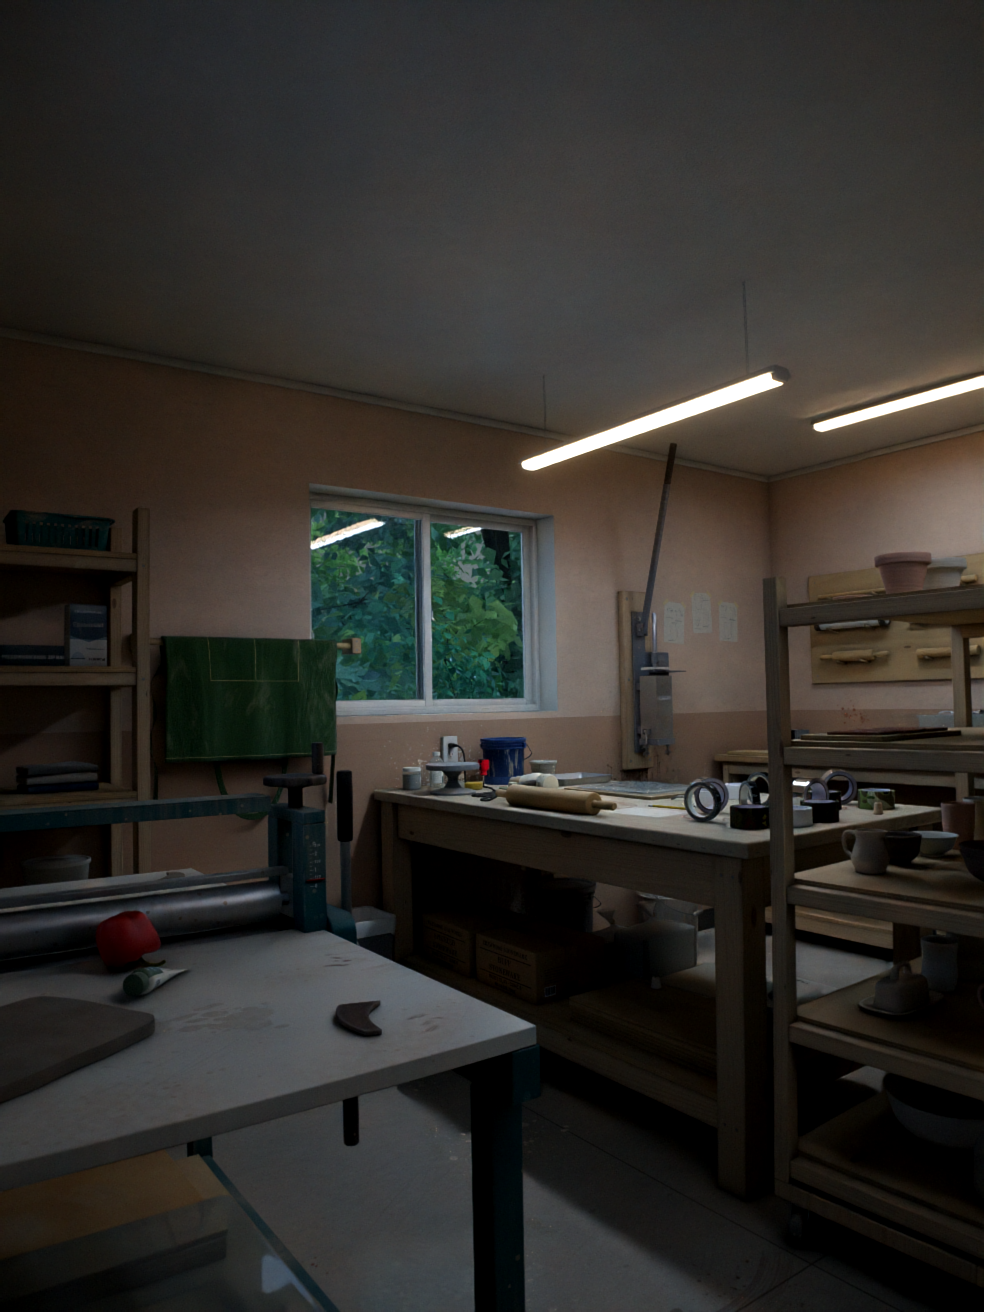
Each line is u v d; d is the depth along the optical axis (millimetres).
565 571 4222
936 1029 1831
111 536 2987
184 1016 1031
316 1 1543
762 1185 2126
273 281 2628
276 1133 2483
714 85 1789
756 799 2419
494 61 1714
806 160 2052
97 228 2288
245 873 1430
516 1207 1013
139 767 2670
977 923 1617
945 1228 1640
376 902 3572
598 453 4379
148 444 3137
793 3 1559
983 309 2867
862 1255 1853
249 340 3058
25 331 2897
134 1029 945
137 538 2698
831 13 1581
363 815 3558
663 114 1884
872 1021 1895
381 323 2950
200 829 3182
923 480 4367
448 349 3185
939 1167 1832
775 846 1963
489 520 4136
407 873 3513
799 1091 2360
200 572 3226
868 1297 1713
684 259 2541
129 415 3102
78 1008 998
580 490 4300
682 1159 2301
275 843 1514
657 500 4602
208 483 3257
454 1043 944
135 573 2708
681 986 2937
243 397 3348
